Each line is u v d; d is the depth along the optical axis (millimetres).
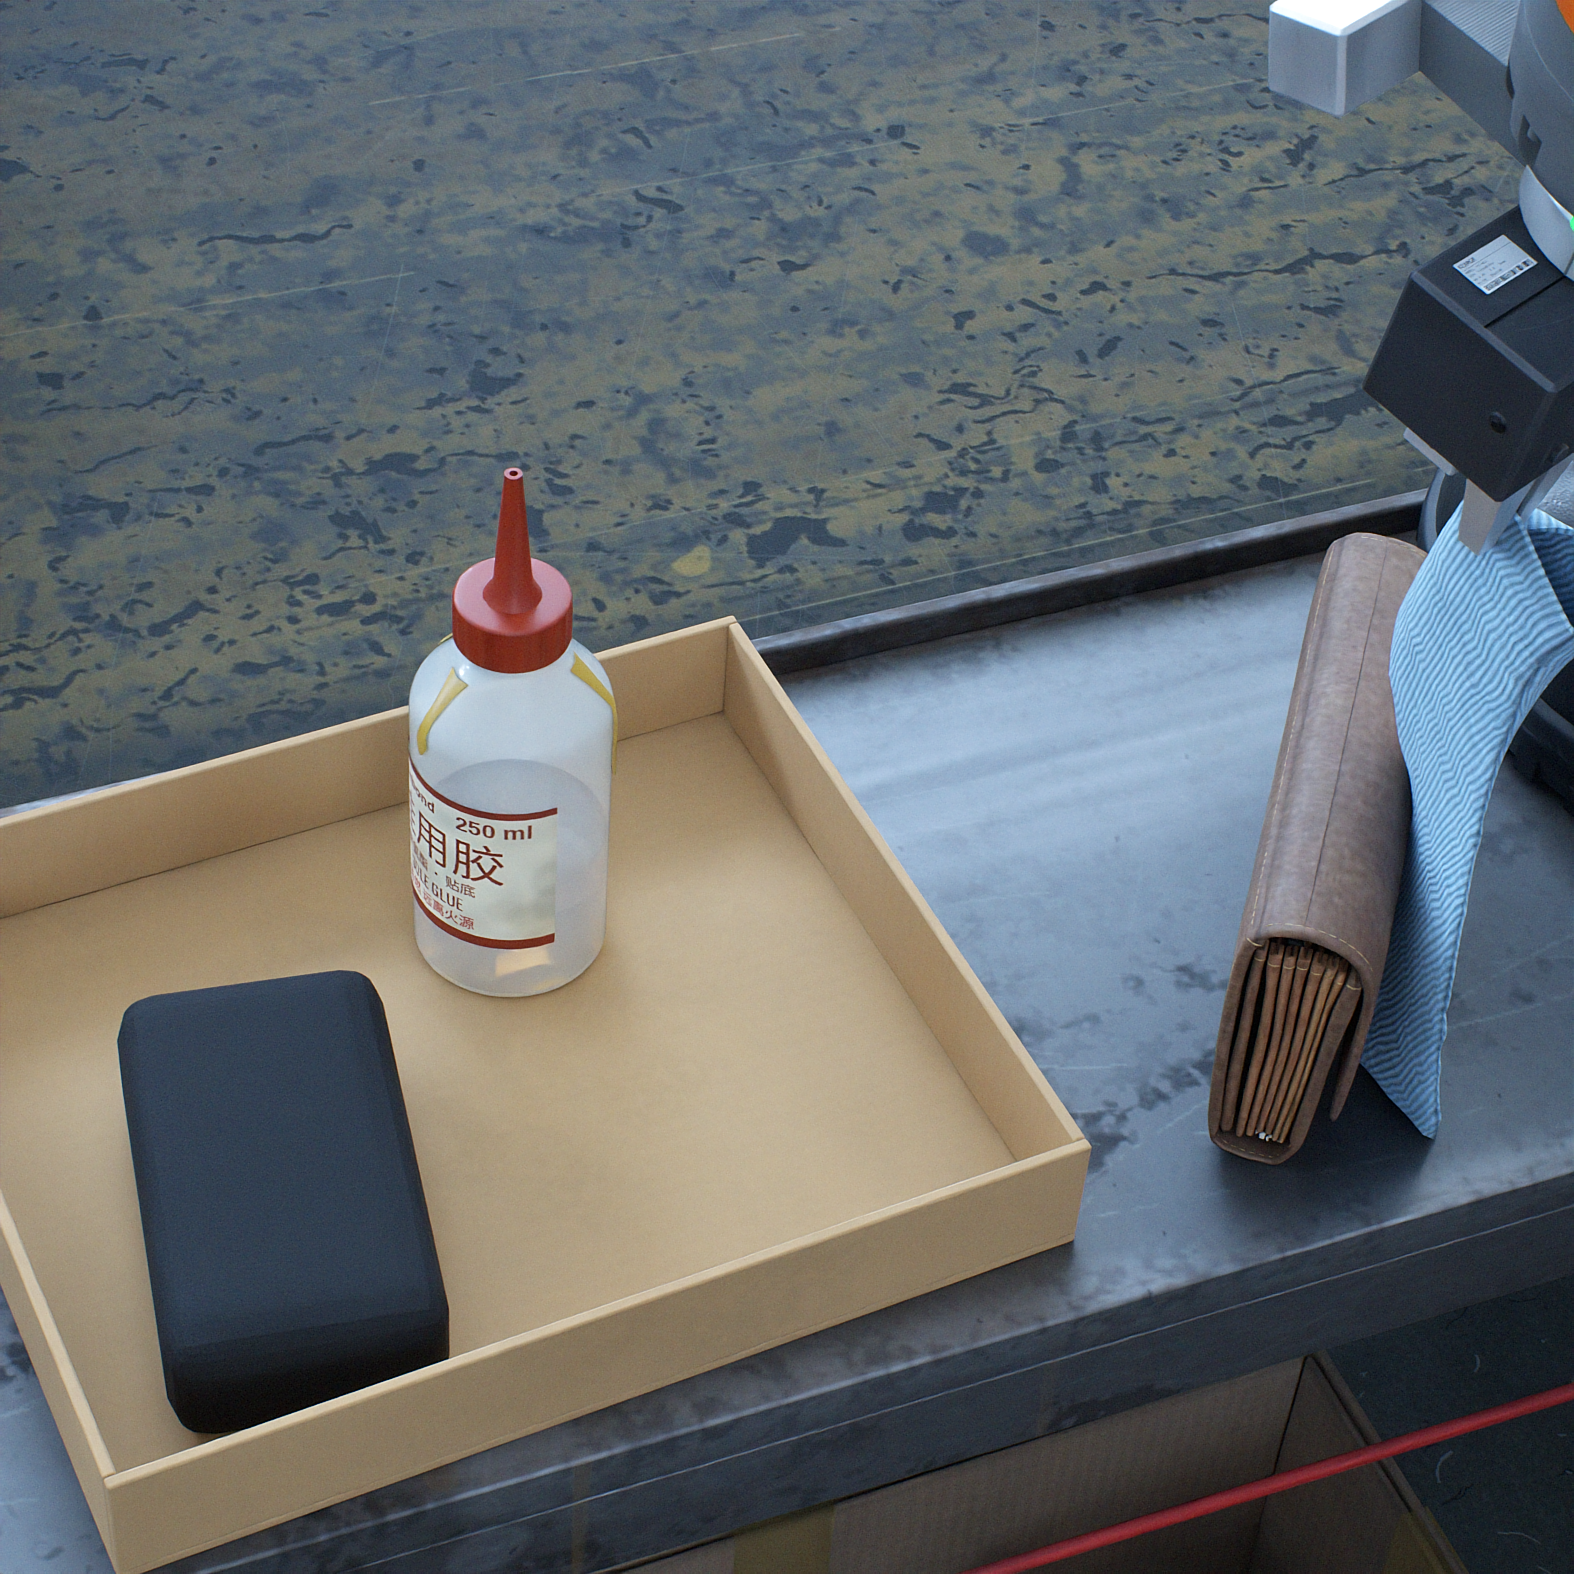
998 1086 1095
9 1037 1110
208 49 1502
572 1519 1036
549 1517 1031
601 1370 1016
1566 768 1215
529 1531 1032
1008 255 1434
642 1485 1038
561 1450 1019
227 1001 1066
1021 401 1369
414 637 1255
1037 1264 1077
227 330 1370
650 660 1198
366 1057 1055
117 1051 1108
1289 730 1108
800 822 1191
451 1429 1002
